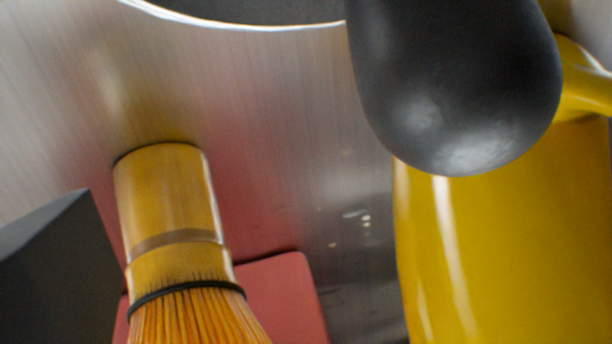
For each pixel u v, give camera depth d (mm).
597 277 240
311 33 270
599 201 249
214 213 298
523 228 250
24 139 283
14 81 259
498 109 143
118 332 378
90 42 253
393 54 146
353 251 401
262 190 340
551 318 239
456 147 146
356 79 156
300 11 231
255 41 268
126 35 254
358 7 154
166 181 294
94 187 314
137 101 279
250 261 388
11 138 281
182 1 218
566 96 251
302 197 351
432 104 143
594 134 262
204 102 287
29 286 77
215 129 301
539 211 250
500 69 141
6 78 257
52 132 283
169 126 294
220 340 276
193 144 305
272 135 311
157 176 295
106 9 243
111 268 94
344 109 307
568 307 238
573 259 243
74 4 239
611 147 84
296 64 281
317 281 420
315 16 231
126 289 385
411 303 275
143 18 249
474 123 143
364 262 414
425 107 143
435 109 143
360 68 153
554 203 250
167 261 283
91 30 249
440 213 267
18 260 76
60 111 275
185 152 302
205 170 305
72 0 238
